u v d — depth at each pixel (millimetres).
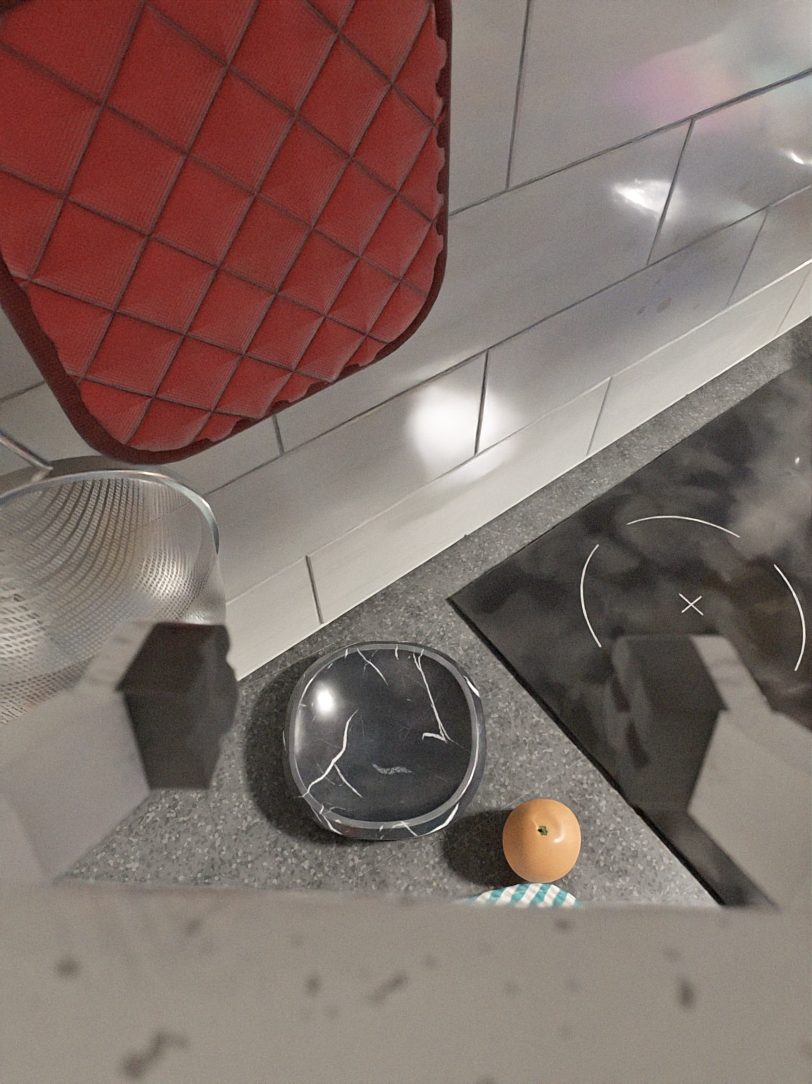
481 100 299
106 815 86
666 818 459
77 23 143
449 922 50
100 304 187
